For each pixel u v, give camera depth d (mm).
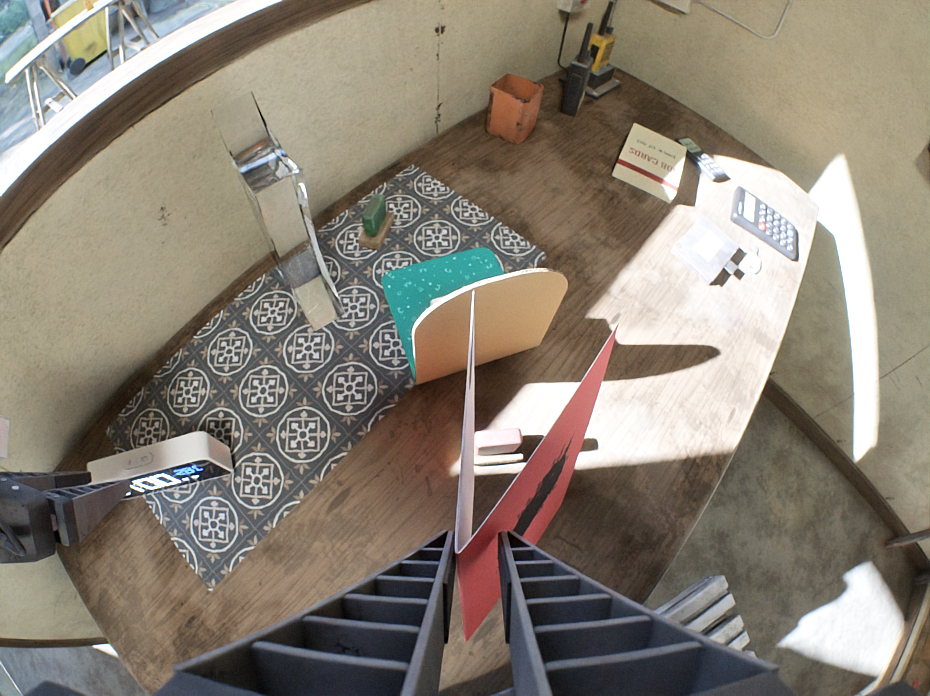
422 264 561
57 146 236
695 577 1093
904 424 902
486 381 507
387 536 428
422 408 489
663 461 476
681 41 774
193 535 405
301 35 382
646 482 465
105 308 401
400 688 55
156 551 391
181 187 401
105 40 2427
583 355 528
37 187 240
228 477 437
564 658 68
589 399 201
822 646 952
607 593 84
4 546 124
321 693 55
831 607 1016
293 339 514
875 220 692
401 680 55
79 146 259
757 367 537
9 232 234
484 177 648
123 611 351
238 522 418
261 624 374
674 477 468
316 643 69
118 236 366
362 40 451
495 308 399
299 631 68
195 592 378
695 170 708
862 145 607
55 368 369
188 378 483
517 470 465
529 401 499
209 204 451
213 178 431
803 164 769
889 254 706
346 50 446
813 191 794
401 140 658
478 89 708
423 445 471
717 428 496
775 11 546
